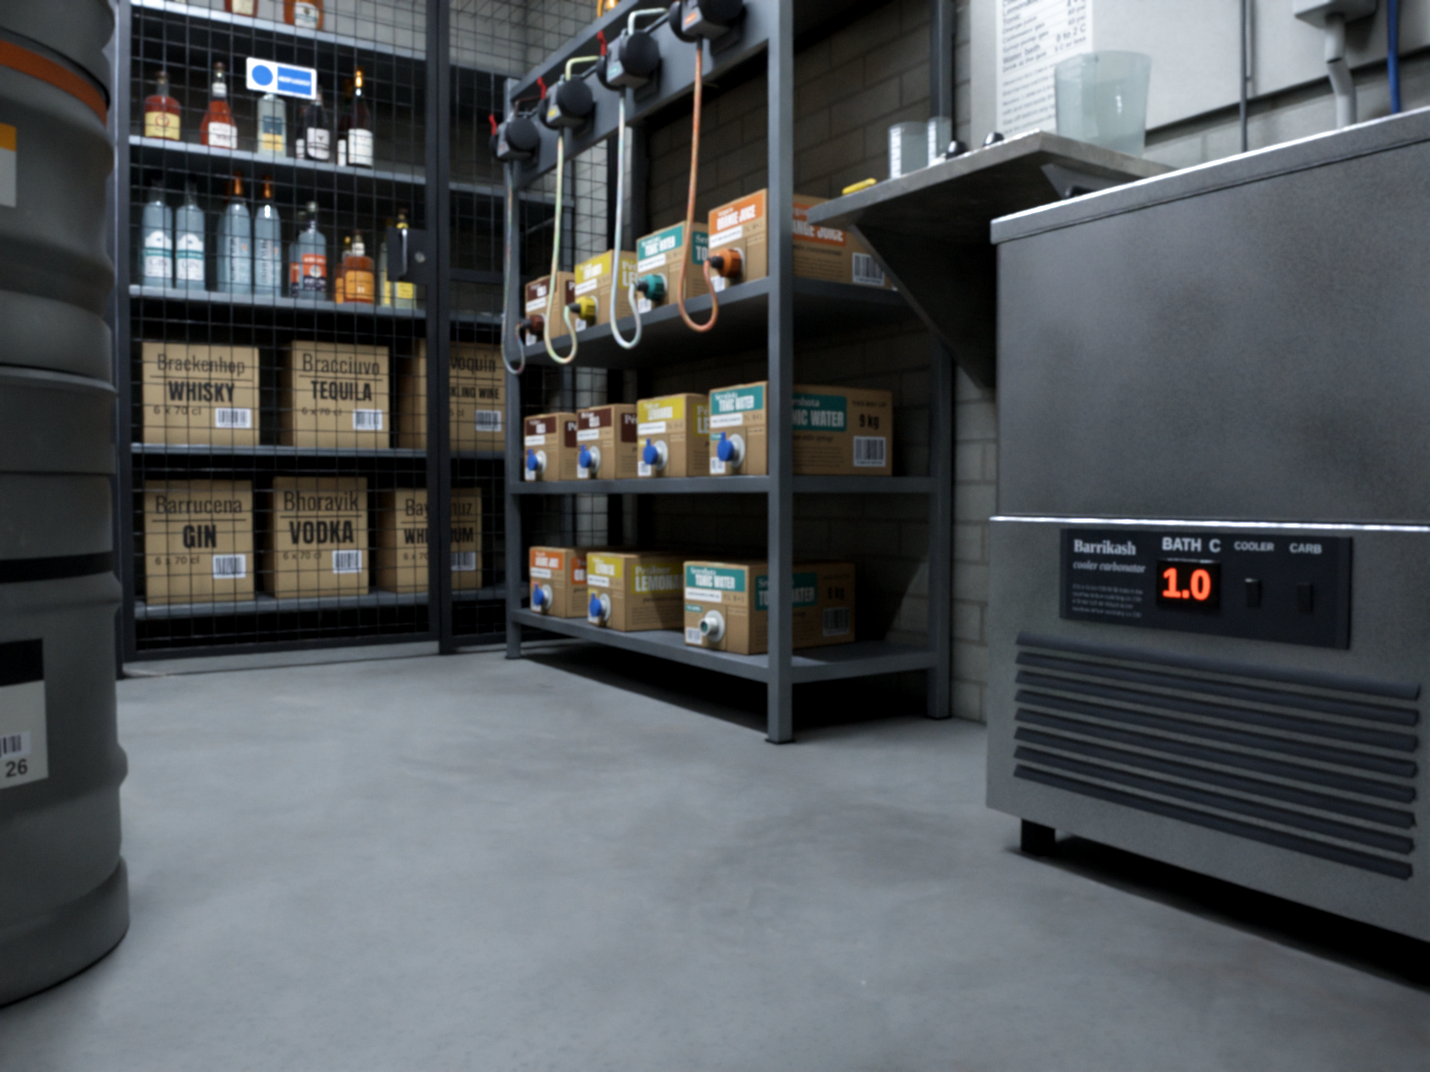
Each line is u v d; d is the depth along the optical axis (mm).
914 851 1319
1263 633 1018
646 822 1440
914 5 2159
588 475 2526
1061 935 1059
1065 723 1217
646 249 2290
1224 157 1617
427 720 2094
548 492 2657
